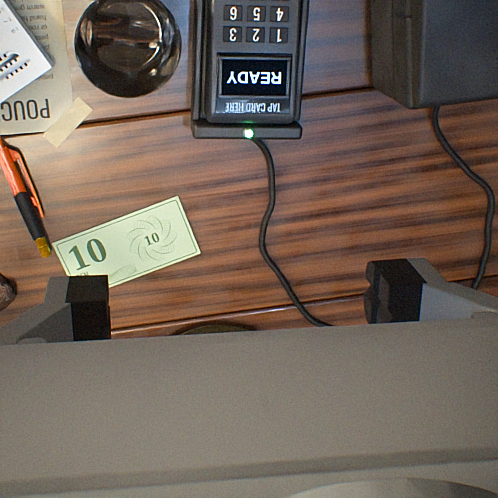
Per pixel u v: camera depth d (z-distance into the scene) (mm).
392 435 109
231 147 701
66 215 708
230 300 756
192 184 710
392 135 712
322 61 681
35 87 664
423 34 555
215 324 763
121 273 732
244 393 119
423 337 134
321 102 694
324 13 666
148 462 104
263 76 628
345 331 137
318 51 678
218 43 620
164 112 685
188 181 708
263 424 112
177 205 713
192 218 721
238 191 716
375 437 109
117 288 739
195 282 745
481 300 164
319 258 749
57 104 671
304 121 699
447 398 117
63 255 720
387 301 176
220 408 116
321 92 692
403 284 175
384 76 646
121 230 717
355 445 107
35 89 665
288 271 751
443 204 741
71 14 646
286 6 619
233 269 744
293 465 105
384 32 631
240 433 110
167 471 103
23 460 105
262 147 692
